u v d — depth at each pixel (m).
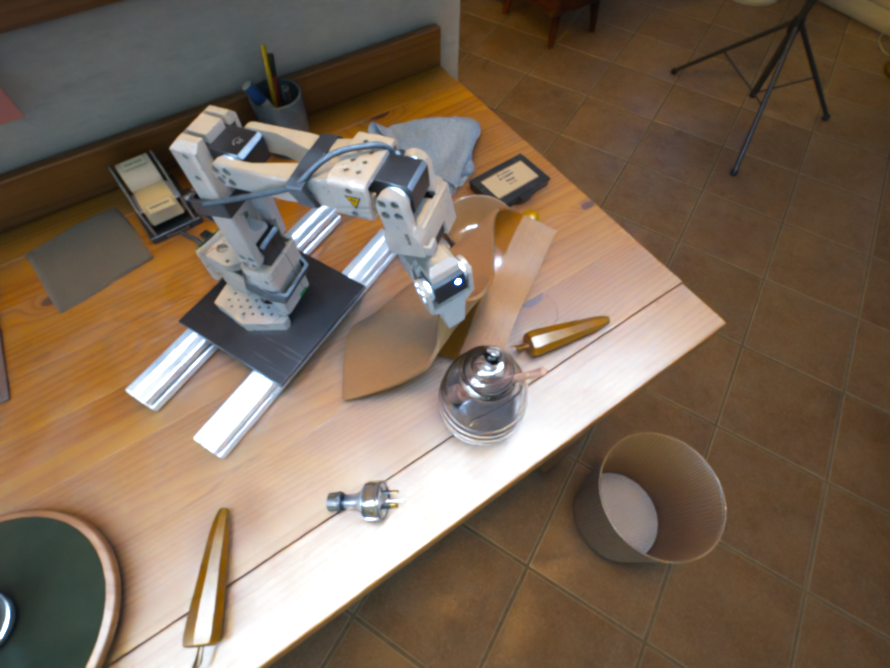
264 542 0.479
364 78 0.819
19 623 0.417
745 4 2.546
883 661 1.089
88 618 0.420
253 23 0.678
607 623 1.115
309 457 0.522
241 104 0.730
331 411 0.549
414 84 0.862
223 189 0.373
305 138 0.349
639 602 1.138
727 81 2.197
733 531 1.222
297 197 0.330
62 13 0.540
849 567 1.186
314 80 0.770
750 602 1.143
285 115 0.688
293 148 0.355
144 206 0.622
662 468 1.144
